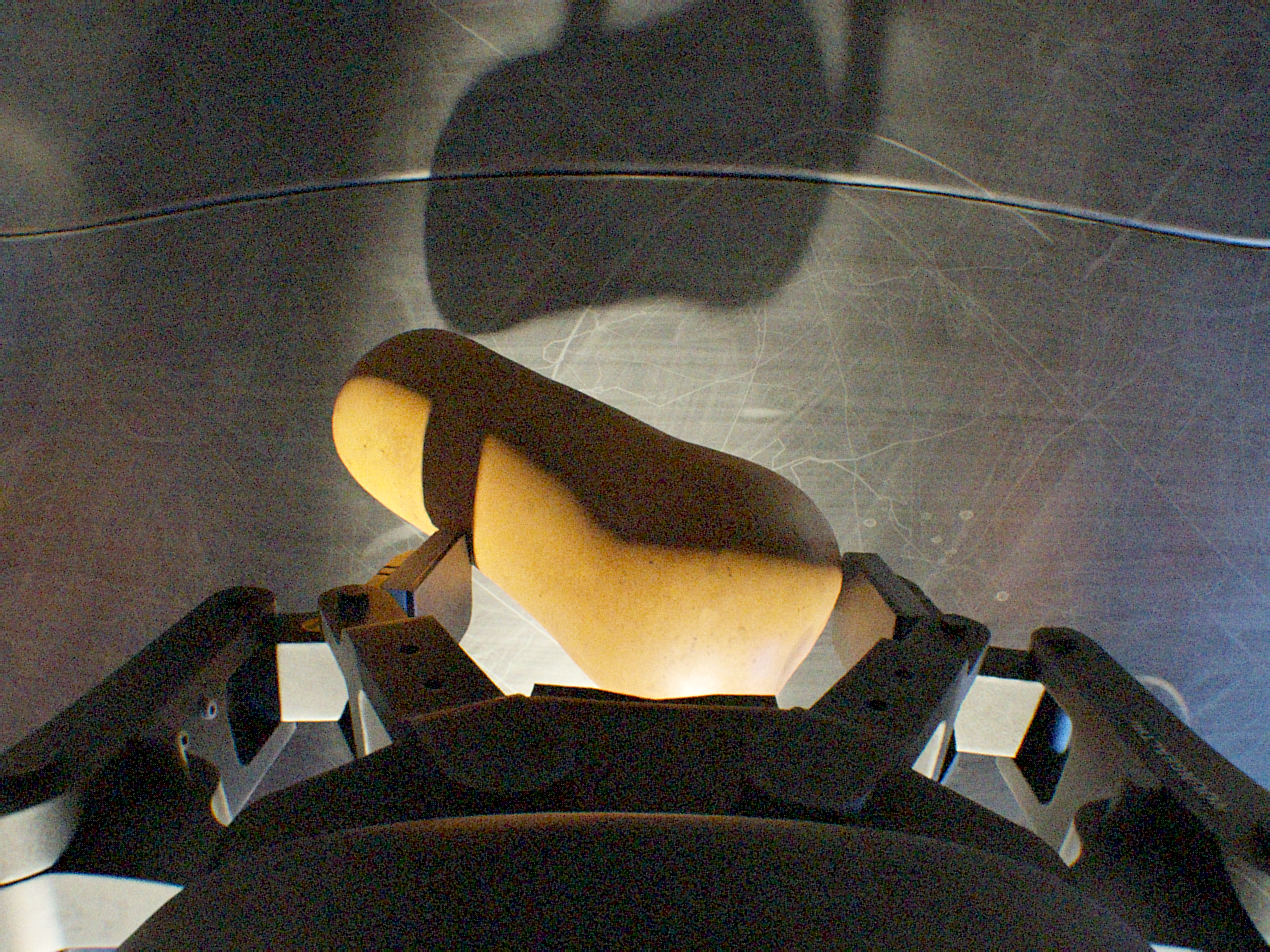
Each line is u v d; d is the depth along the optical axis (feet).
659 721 0.258
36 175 0.761
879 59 0.718
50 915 0.164
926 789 0.211
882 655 0.273
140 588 0.741
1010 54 0.712
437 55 0.738
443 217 0.733
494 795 0.169
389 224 0.735
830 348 0.715
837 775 0.181
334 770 0.210
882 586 0.405
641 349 0.722
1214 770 0.196
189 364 0.743
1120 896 0.172
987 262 0.710
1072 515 0.701
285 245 0.740
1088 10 0.708
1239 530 0.690
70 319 0.753
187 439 0.741
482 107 0.734
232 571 0.736
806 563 0.408
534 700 0.268
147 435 0.744
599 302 0.725
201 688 0.249
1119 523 0.698
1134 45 0.705
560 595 0.436
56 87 0.762
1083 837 0.201
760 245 0.720
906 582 0.449
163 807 0.195
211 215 0.746
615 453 0.460
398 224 0.735
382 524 0.729
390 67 0.740
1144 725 0.229
